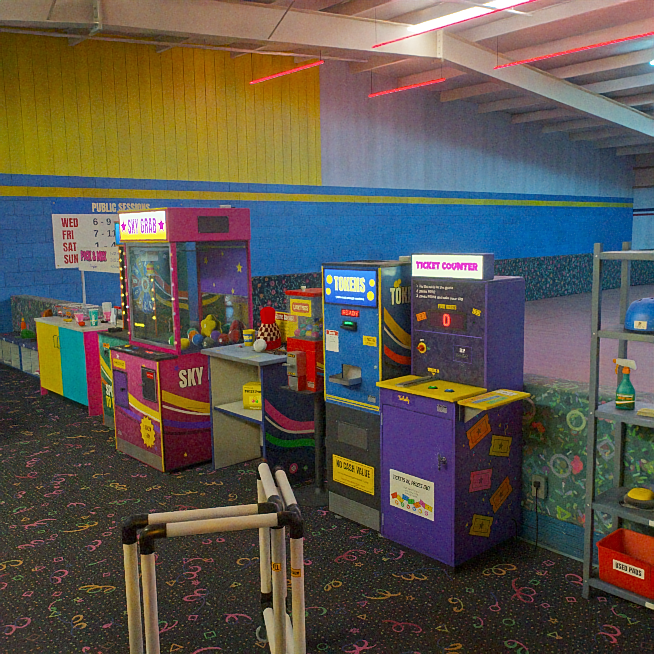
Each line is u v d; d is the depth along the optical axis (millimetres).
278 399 4584
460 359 3570
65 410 6906
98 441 5841
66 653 2877
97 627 3064
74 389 6874
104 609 3211
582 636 2926
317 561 3638
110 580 3480
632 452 3292
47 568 3619
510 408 3628
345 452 4014
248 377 5186
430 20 10406
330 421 4084
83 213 10519
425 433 3469
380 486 3825
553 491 3634
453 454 3348
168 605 3234
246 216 5216
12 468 5199
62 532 4056
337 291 3913
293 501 2388
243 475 4952
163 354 4983
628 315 2979
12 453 5561
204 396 5114
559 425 3566
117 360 5317
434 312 3659
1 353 9404
